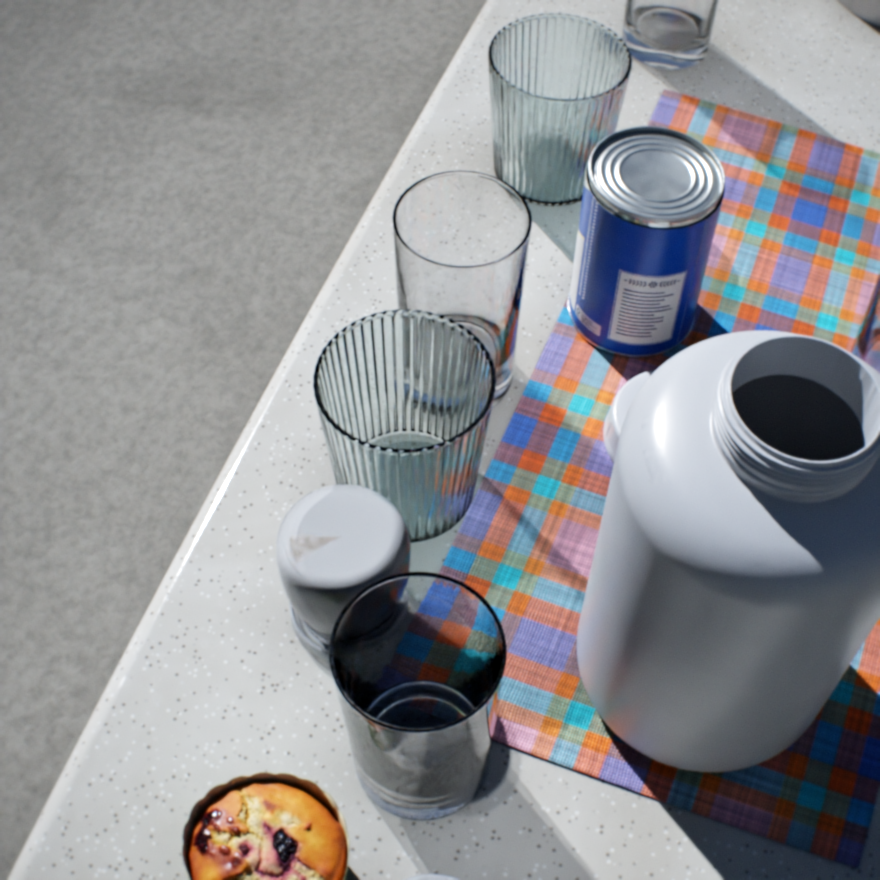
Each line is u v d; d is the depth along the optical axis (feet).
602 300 2.318
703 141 2.768
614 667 1.809
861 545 1.455
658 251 2.173
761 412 1.823
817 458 1.844
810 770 1.946
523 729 1.984
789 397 1.781
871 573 1.461
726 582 1.471
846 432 1.764
